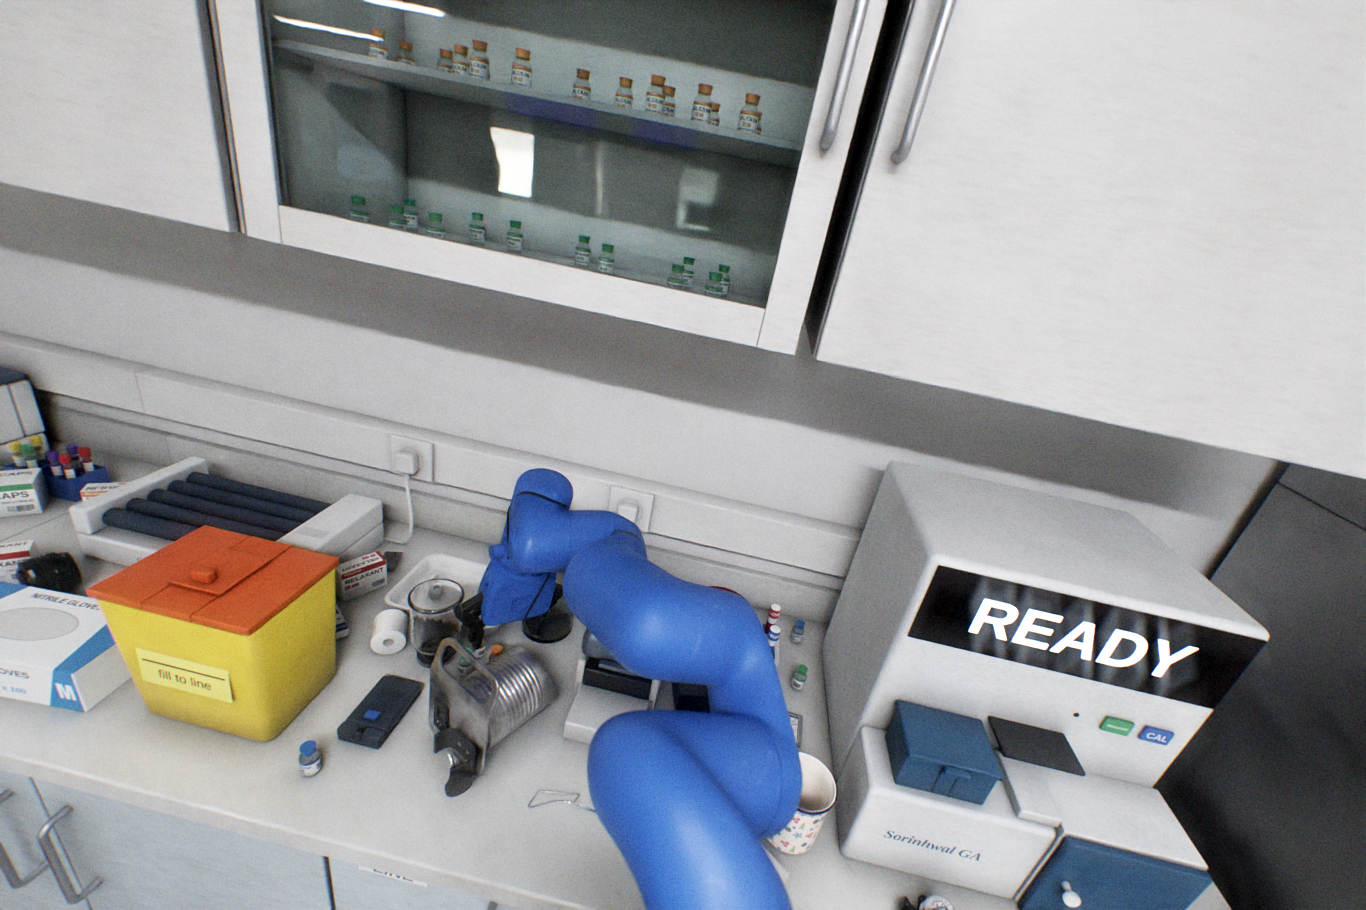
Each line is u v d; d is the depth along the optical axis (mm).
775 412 1027
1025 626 681
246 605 672
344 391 1127
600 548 549
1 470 1104
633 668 448
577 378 1051
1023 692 723
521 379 1067
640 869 325
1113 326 596
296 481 1206
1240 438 624
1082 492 1010
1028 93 528
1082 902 696
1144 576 717
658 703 914
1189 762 969
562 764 790
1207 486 977
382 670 873
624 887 666
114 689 765
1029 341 613
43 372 1144
